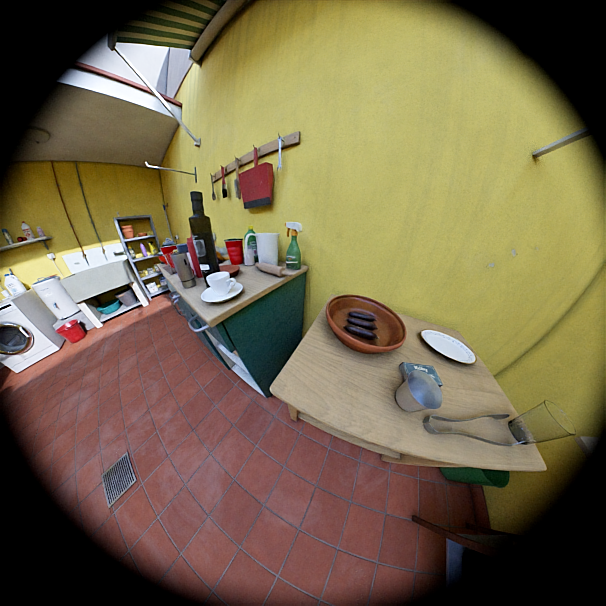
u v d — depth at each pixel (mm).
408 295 471
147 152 632
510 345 248
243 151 475
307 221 542
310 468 358
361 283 560
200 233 244
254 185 506
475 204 204
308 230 562
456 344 289
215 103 333
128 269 983
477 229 232
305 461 387
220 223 840
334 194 432
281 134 368
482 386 155
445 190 241
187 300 267
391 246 427
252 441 445
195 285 348
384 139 250
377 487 253
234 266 491
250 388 725
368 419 161
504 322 254
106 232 740
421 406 127
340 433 414
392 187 326
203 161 619
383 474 300
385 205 368
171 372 663
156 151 691
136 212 1030
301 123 315
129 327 885
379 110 196
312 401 194
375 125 233
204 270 294
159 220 1405
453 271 334
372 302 455
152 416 371
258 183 492
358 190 385
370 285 542
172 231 1611
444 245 320
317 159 382
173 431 361
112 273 792
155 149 655
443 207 270
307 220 540
